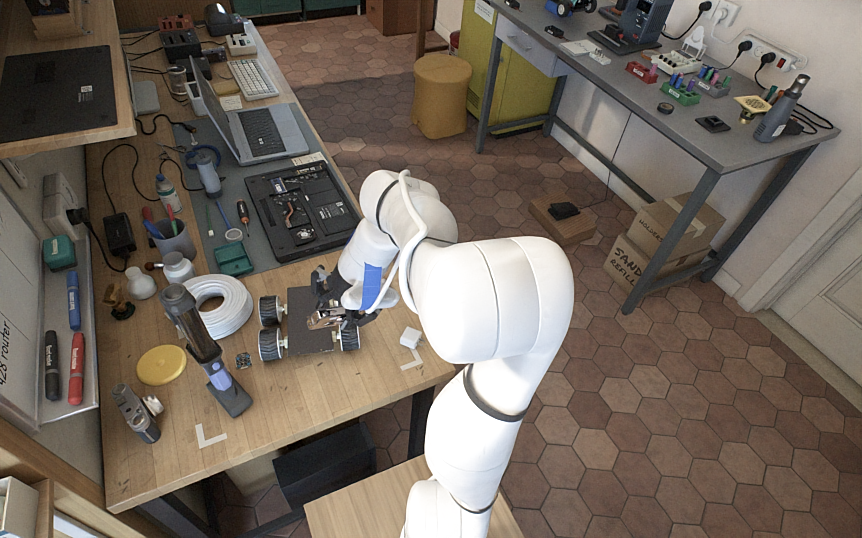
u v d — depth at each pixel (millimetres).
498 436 439
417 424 1298
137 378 1025
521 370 399
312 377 1051
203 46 2038
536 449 1790
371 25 4183
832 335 2086
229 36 2035
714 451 1826
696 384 2014
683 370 2056
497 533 901
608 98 2682
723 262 2281
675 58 1990
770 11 1838
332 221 1341
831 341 2097
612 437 1839
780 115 1573
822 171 1841
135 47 1996
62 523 804
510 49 2664
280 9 3964
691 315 2258
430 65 2907
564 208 2516
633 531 1624
